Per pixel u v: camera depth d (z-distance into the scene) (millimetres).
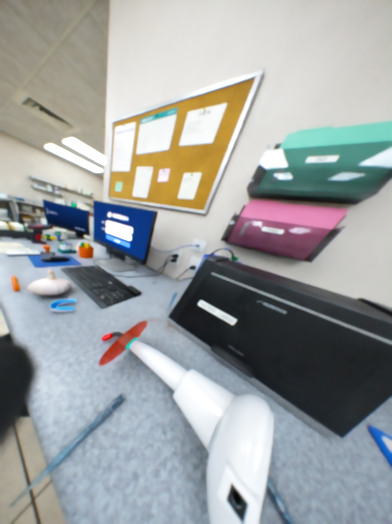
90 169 3849
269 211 450
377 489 120
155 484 97
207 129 512
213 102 481
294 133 381
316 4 327
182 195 637
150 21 537
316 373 152
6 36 1005
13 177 3112
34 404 121
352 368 140
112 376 156
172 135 593
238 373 194
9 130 2596
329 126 344
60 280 417
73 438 108
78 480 92
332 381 146
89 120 1726
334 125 358
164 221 753
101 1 726
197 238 667
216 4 422
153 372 170
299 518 98
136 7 553
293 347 165
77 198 4218
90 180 4224
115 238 692
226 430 97
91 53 980
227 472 76
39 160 3264
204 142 528
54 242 949
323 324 155
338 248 410
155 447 113
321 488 113
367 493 117
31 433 480
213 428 108
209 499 79
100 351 180
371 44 302
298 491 109
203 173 562
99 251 999
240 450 83
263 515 96
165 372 156
